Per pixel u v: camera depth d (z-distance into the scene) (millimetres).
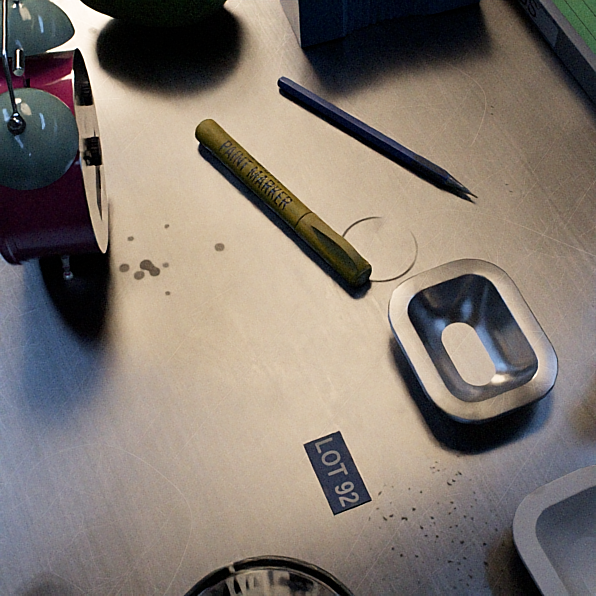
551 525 546
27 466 579
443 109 694
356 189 664
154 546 556
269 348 611
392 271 635
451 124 688
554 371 576
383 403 593
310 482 571
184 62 719
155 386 601
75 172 552
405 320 593
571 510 547
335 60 717
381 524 559
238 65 716
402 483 570
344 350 610
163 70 716
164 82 710
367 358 607
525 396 569
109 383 603
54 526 562
